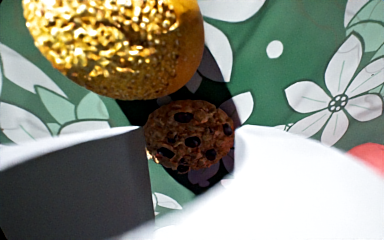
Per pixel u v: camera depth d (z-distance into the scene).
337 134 0.175
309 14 0.107
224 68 0.117
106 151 0.055
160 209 0.196
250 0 0.098
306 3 0.103
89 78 0.076
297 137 0.054
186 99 0.126
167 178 0.169
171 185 0.176
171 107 0.119
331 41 0.119
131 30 0.067
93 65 0.071
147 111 0.126
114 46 0.068
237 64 0.117
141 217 0.076
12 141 0.122
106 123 0.126
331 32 0.116
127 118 0.126
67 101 0.112
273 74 0.126
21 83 0.102
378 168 0.160
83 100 0.114
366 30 0.119
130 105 0.121
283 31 0.110
